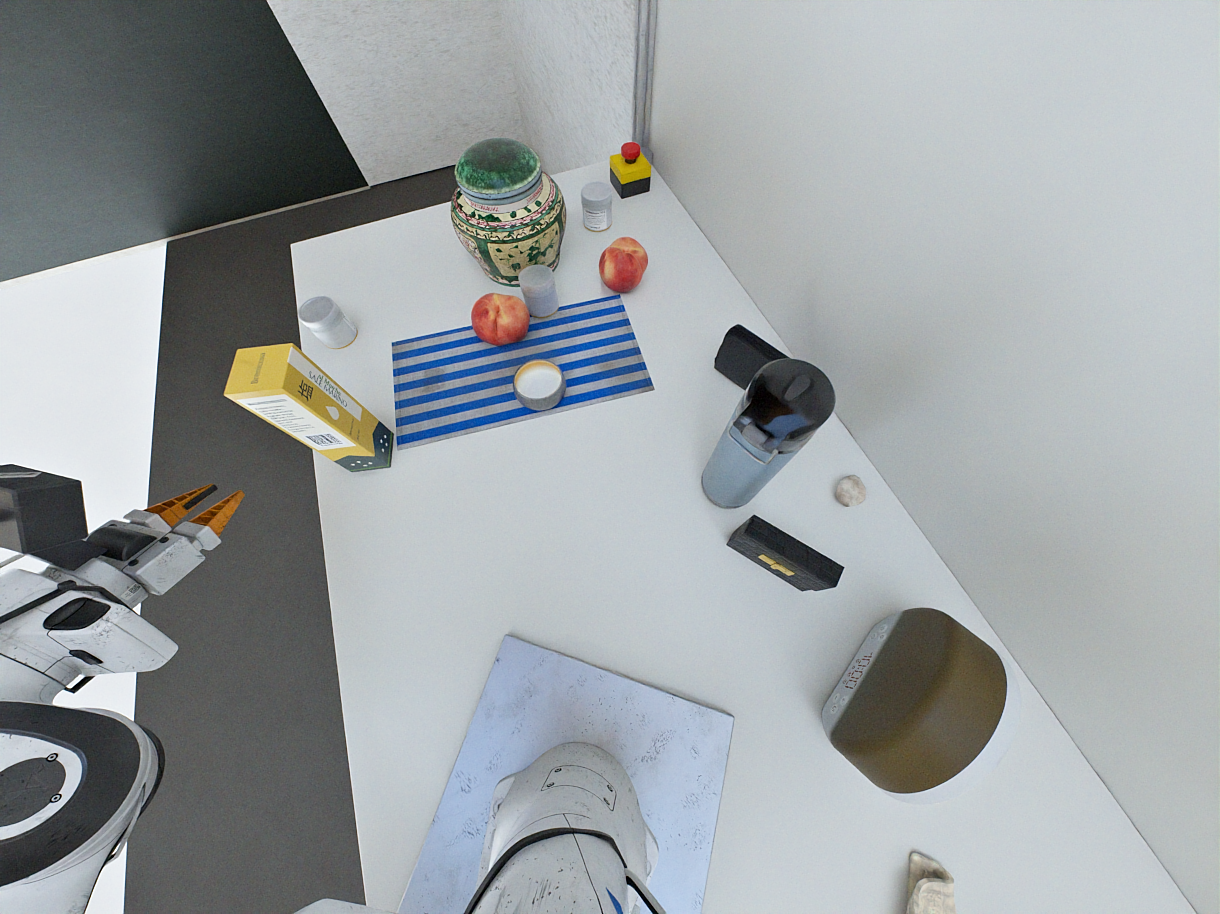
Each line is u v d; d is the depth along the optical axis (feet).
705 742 1.507
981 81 1.103
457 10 5.572
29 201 5.515
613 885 0.863
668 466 2.002
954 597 1.738
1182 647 1.126
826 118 1.573
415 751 1.531
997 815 1.434
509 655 1.633
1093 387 1.113
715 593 1.755
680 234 2.686
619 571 1.797
